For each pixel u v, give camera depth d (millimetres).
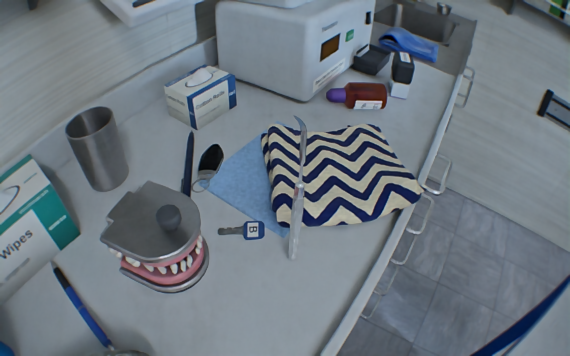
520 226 1451
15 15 276
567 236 1278
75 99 421
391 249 330
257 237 350
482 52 1140
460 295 1205
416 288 1243
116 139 370
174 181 410
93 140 336
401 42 736
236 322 287
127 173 411
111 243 266
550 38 894
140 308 290
